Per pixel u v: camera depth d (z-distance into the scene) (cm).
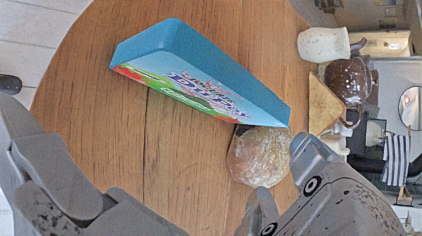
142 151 17.8
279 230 6.7
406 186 106.7
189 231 22.0
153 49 10.5
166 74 13.9
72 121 13.3
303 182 10.1
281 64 35.8
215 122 24.3
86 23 13.4
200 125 22.7
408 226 31.4
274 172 24.0
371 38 443.9
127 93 16.6
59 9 64.5
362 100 48.0
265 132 24.4
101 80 14.9
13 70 54.0
